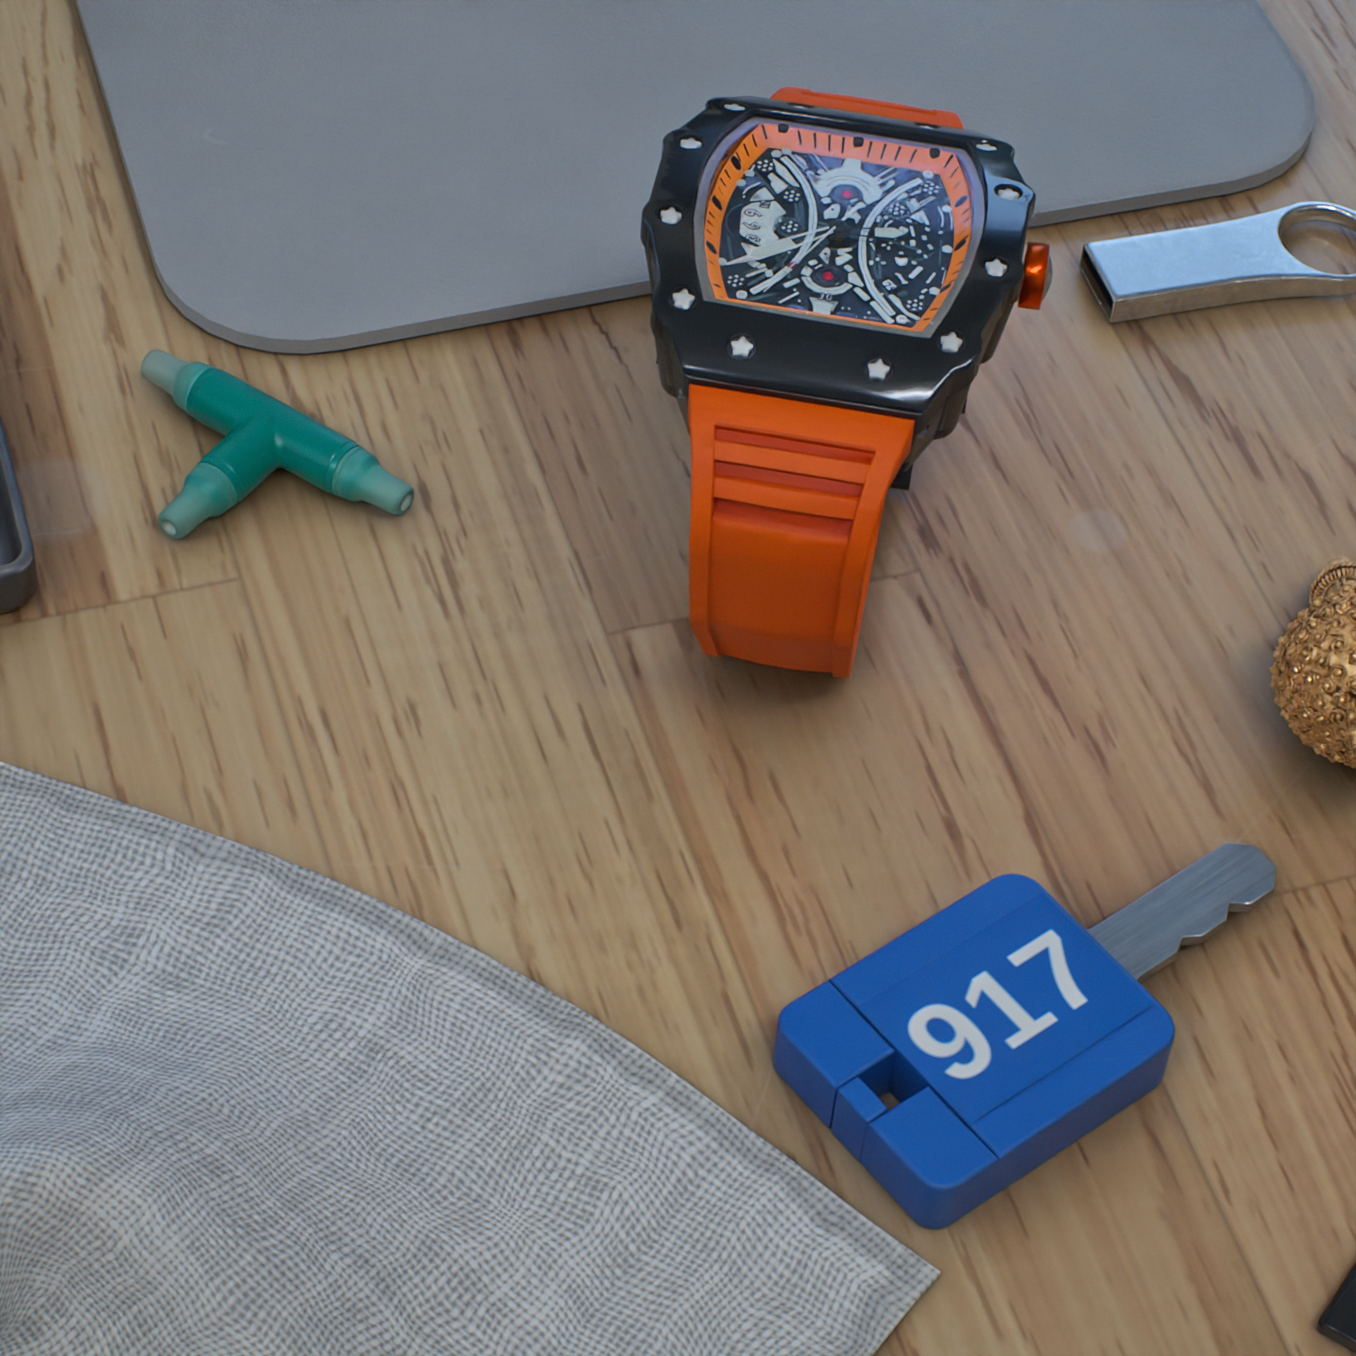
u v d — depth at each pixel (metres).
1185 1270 0.377
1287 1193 0.385
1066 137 0.496
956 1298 0.374
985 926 0.396
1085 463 0.458
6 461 0.436
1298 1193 0.385
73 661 0.427
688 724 0.425
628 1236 0.376
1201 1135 0.389
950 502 0.452
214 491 0.438
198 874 0.405
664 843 0.413
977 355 0.382
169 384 0.452
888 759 0.423
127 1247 0.356
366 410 0.457
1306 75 0.514
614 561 0.442
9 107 0.495
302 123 0.490
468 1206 0.376
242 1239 0.358
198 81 0.495
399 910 0.404
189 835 0.408
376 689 0.426
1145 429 0.463
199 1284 0.355
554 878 0.409
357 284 0.469
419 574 0.439
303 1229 0.364
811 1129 0.387
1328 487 0.457
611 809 0.416
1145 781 0.423
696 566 0.388
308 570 0.438
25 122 0.493
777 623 0.395
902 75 0.504
